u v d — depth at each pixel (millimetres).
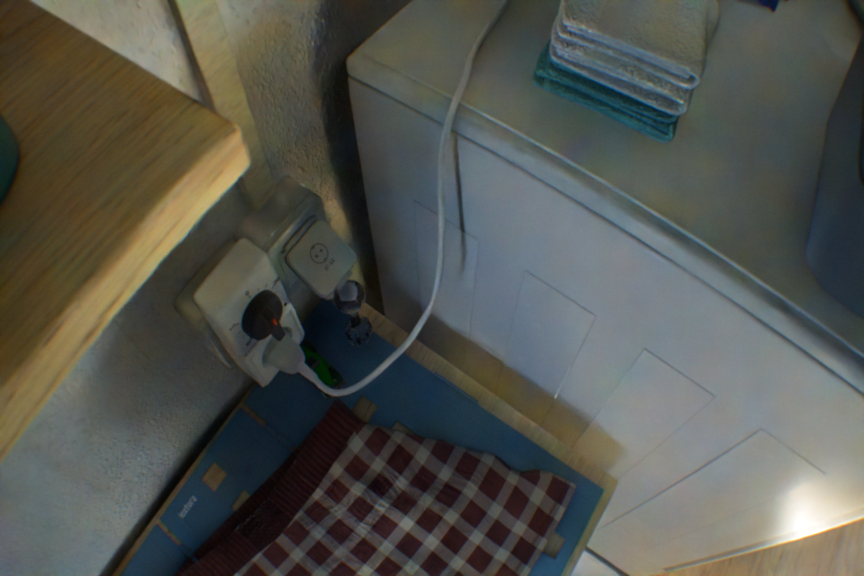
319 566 542
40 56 191
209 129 167
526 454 602
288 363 496
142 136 167
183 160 161
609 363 517
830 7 495
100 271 145
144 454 529
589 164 380
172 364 509
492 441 608
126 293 156
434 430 614
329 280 515
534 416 725
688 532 681
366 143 508
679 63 336
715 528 623
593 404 597
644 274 397
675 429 521
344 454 594
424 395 632
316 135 542
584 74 371
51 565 457
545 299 507
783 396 384
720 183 376
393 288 716
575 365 561
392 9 539
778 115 411
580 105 406
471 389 638
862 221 274
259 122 459
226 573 536
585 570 1178
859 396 329
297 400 628
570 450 606
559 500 569
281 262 516
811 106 419
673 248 360
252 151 450
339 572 540
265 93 447
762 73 434
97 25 282
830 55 455
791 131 403
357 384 494
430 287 642
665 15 356
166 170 160
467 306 618
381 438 602
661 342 441
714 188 374
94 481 472
